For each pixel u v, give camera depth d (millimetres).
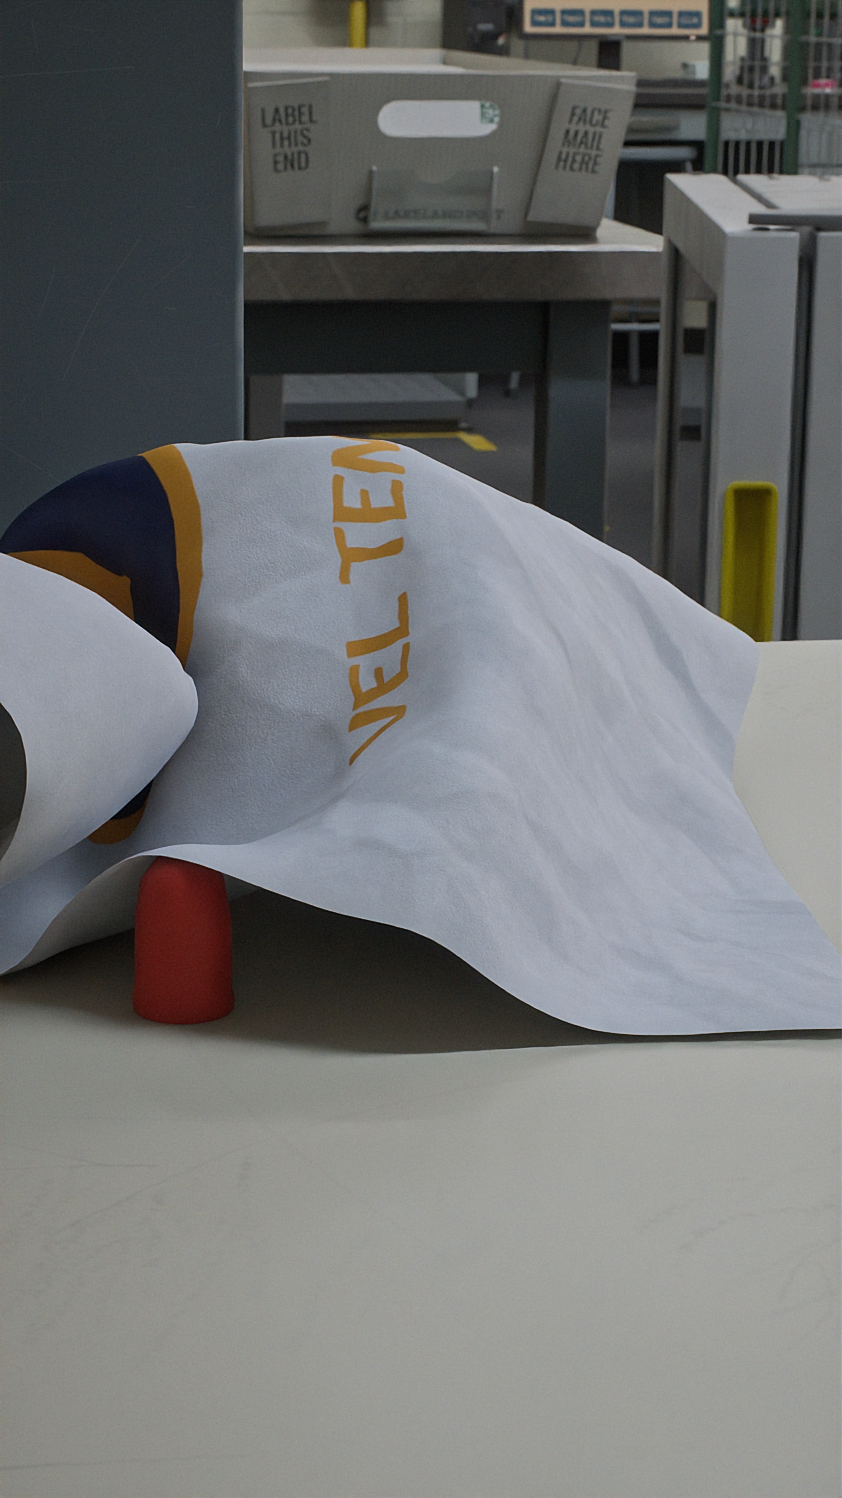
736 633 717
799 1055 529
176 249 756
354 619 609
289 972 569
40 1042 530
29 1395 398
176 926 535
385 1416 394
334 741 599
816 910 612
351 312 2167
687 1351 414
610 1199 465
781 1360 412
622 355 7658
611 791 612
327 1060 523
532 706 581
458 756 558
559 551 660
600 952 561
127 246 753
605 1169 477
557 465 2213
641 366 7675
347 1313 424
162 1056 524
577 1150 484
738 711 702
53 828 536
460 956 525
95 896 550
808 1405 399
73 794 534
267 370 2166
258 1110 499
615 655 650
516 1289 433
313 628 607
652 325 6837
